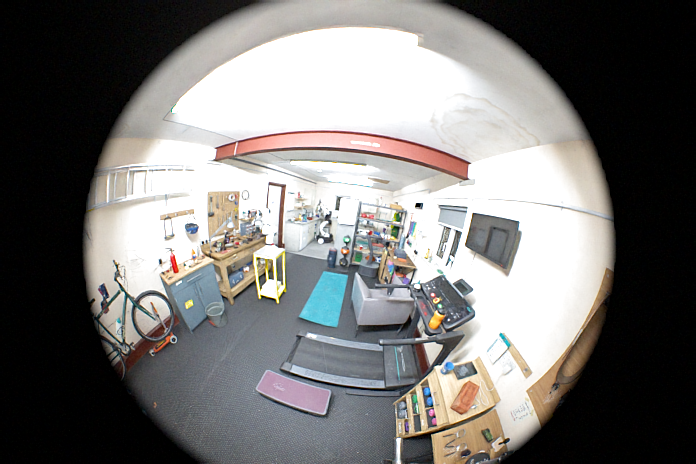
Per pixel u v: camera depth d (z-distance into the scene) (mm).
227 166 1786
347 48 241
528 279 474
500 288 718
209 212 1679
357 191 6406
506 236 644
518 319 467
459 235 3311
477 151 860
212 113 556
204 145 1143
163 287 903
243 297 2156
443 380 563
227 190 1974
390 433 587
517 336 420
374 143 1293
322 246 5529
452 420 277
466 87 283
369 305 1675
